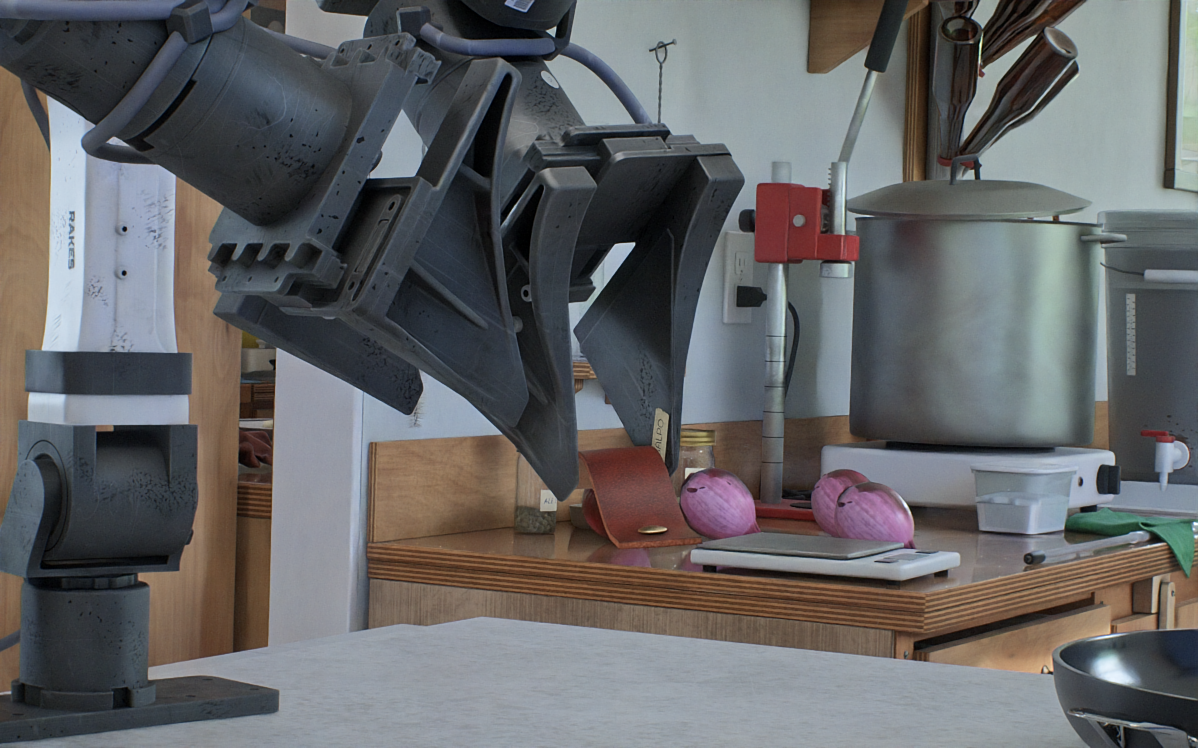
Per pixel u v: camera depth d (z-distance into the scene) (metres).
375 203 0.855
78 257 1.230
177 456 1.245
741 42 3.197
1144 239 4.008
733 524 2.654
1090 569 2.613
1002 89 3.949
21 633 1.263
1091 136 4.299
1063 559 2.594
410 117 0.998
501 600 2.472
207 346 2.549
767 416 3.041
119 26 0.808
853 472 2.716
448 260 0.860
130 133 0.833
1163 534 2.831
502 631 1.662
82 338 1.223
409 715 1.322
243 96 0.832
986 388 3.031
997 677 1.524
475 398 0.869
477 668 1.495
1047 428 3.051
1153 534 2.921
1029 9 4.032
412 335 0.854
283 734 1.254
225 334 2.573
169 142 0.834
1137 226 4.002
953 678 1.514
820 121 3.401
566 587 2.437
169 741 1.225
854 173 3.499
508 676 1.468
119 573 1.263
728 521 2.650
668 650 1.597
